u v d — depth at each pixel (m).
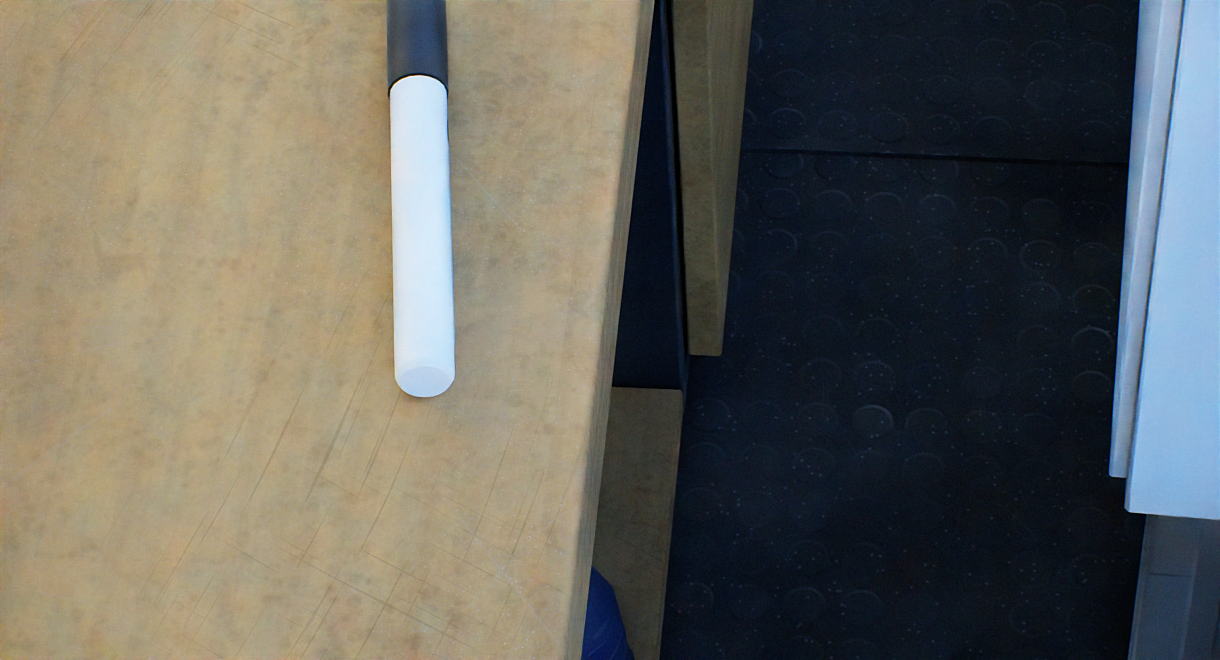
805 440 2.029
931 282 2.092
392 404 0.943
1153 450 1.082
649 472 1.924
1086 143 2.149
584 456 0.931
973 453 2.018
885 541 1.986
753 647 1.949
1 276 0.975
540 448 0.932
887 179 2.140
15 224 0.986
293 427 0.940
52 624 0.907
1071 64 2.187
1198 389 1.055
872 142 2.158
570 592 0.907
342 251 0.975
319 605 0.906
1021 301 2.081
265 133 1.001
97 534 0.923
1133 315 1.041
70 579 0.915
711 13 1.762
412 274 0.949
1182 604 1.176
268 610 0.906
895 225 2.119
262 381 0.950
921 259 2.103
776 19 2.220
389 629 0.901
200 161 0.996
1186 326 1.032
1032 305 2.079
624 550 1.894
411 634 0.900
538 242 0.973
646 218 1.843
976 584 1.966
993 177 2.137
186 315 0.964
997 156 2.146
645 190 1.825
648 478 1.921
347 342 0.956
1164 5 0.934
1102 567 1.969
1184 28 0.932
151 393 0.949
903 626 1.952
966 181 2.136
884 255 2.106
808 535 1.991
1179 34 0.943
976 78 2.184
